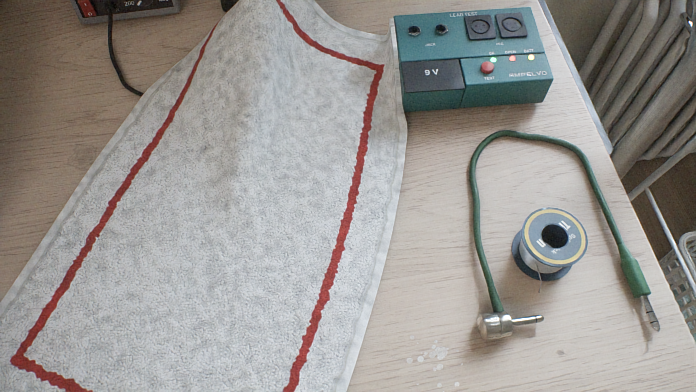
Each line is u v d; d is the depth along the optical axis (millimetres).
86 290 458
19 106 556
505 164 514
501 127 534
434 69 518
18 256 478
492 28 539
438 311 449
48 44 595
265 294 453
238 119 506
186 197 497
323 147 521
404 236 481
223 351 432
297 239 476
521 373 425
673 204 1473
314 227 482
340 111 535
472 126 535
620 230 481
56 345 436
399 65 531
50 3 625
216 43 535
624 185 1503
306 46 566
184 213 490
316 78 559
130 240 478
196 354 431
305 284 457
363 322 441
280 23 536
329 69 563
